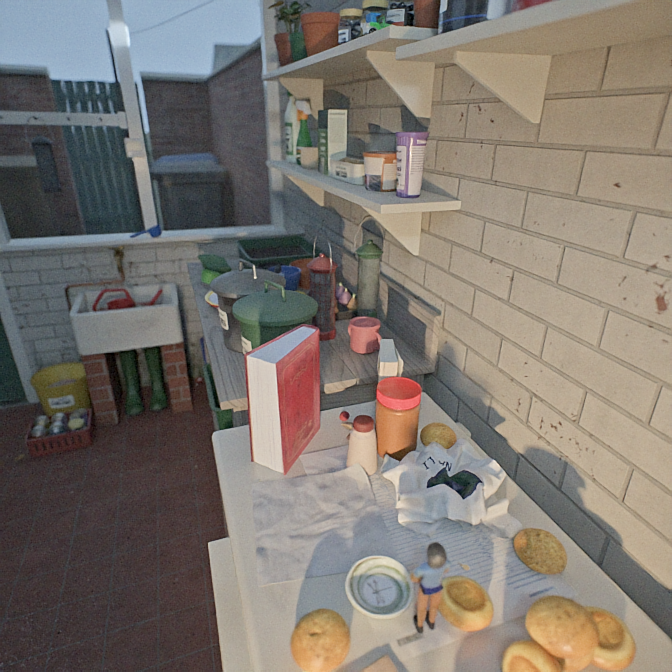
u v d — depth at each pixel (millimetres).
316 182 1410
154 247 2539
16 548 1769
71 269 2447
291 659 593
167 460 2217
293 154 1921
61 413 2358
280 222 2728
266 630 626
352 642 612
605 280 742
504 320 983
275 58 2389
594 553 841
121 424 2474
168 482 2084
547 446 914
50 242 2361
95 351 2265
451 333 1184
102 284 2510
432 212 1193
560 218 809
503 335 993
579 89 743
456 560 725
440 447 929
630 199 685
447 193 1119
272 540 754
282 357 825
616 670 569
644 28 559
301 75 1655
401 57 829
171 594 1600
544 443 921
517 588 684
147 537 1813
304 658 571
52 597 1591
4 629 1496
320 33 1415
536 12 538
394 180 1185
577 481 854
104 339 2257
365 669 578
